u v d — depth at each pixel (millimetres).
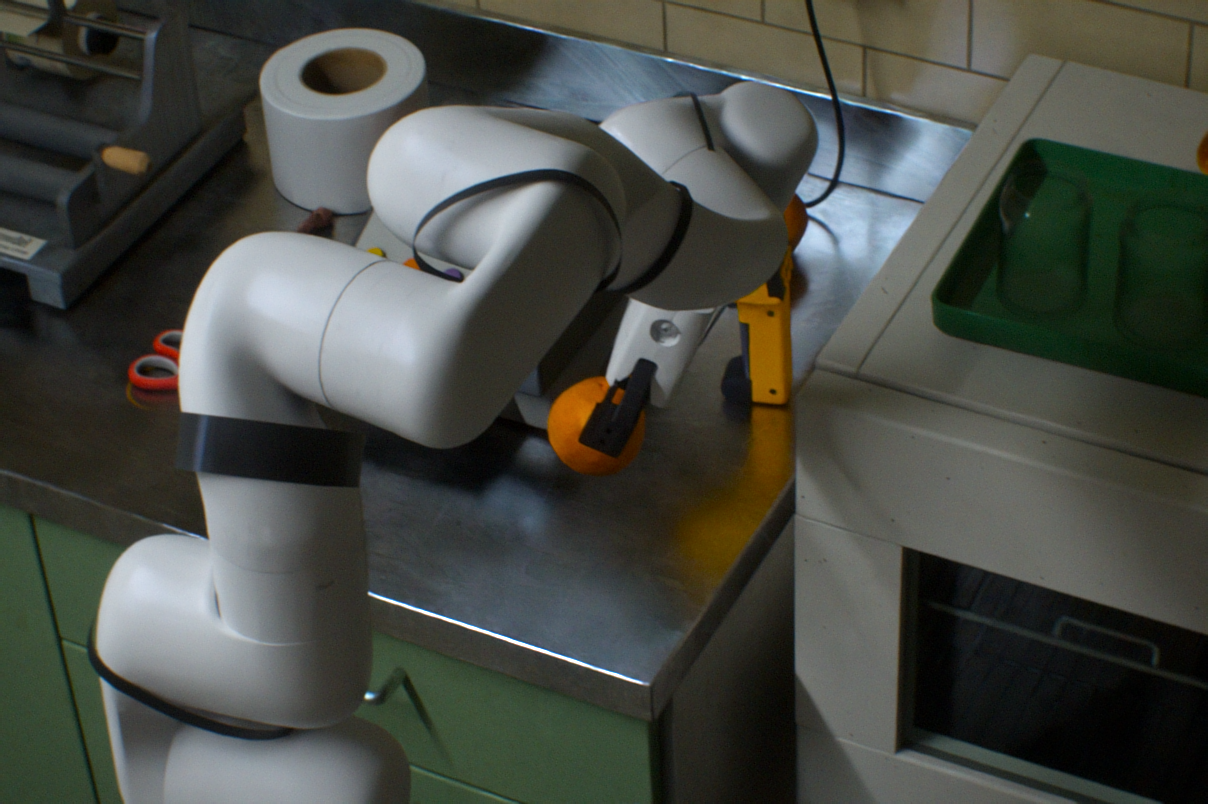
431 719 2282
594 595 2188
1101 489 1983
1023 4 2416
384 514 2273
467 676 2227
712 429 2336
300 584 1514
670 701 2162
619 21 2636
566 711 2195
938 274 2169
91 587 2400
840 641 2198
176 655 1561
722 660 2241
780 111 1827
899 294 2152
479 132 1537
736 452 2312
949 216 2228
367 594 1567
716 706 2257
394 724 2310
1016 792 2208
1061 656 2427
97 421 2383
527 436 2341
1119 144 2296
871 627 2173
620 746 2190
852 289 2476
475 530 2253
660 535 2238
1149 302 2121
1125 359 2044
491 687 2221
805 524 2141
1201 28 2344
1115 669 2411
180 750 1625
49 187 2492
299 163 2579
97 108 2665
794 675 2424
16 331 2487
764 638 2323
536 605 2182
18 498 2348
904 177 2565
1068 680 2364
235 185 2648
